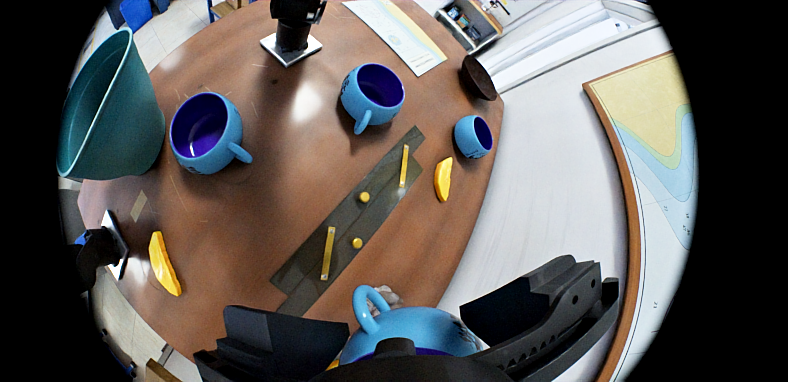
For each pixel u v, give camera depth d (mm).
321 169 273
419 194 349
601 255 125
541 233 264
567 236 208
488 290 280
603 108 204
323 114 288
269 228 224
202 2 723
